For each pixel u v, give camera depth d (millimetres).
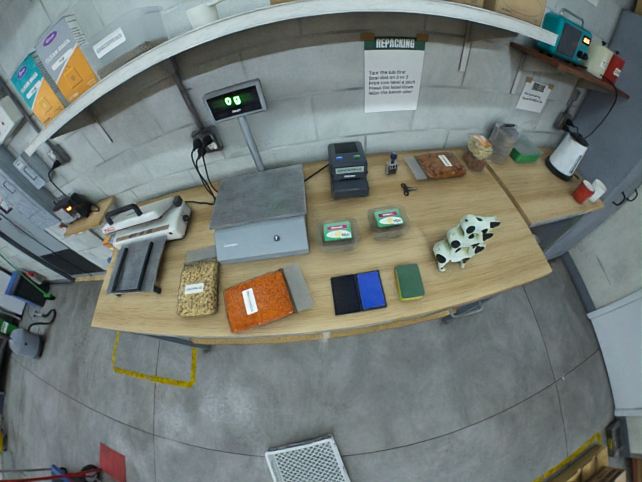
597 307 840
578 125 620
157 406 1079
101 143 645
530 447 597
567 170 637
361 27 482
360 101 697
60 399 988
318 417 1026
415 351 1171
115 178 810
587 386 643
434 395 991
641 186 463
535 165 753
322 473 811
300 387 1145
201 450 910
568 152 596
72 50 260
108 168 754
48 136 337
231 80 588
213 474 811
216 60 523
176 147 758
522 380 878
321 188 809
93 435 853
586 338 837
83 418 927
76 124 471
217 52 503
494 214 639
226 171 904
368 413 1004
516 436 681
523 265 516
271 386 1163
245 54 525
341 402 1065
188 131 712
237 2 391
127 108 569
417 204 709
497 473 578
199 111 656
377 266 604
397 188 763
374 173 822
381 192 761
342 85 644
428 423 900
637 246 524
